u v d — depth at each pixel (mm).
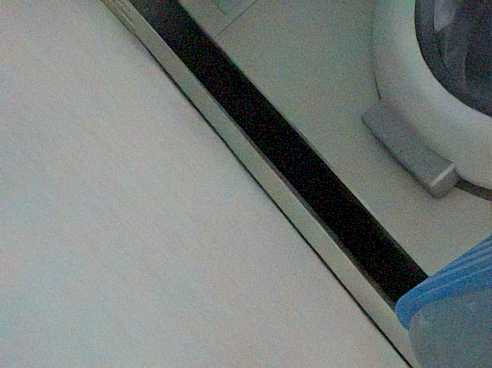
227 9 1368
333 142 1190
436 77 1118
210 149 840
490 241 133
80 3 805
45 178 207
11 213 165
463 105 1084
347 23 1263
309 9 1302
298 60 1271
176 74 1292
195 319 232
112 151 323
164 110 705
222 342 240
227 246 403
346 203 1824
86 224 208
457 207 1080
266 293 397
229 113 1597
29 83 282
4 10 356
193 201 420
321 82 1239
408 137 1109
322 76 1242
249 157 1179
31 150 216
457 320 120
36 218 177
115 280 193
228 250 396
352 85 1216
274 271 500
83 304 161
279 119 1469
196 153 656
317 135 1204
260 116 1628
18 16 379
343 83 1223
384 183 1134
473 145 1050
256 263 453
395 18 1169
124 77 612
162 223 300
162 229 291
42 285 150
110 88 480
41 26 422
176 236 304
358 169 1157
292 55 1279
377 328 1020
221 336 244
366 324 890
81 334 149
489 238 137
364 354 602
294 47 1283
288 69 1271
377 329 1003
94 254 194
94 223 216
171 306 220
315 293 632
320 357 392
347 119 1196
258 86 1280
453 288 120
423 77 1118
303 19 1298
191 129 820
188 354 199
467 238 1059
